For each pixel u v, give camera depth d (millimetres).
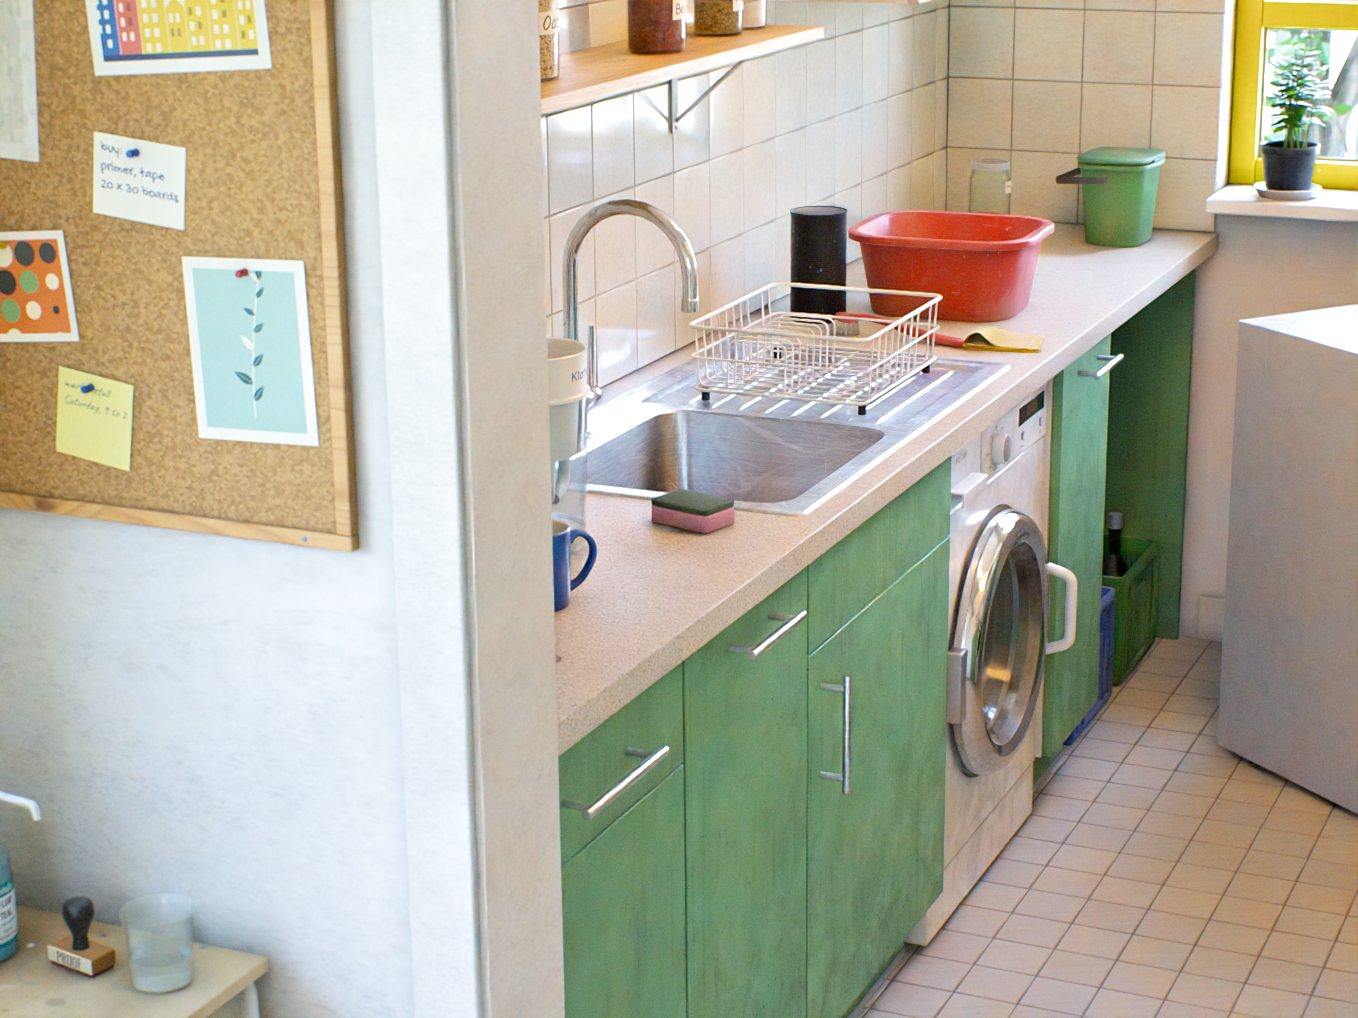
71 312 2366
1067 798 4686
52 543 2464
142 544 2418
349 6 2172
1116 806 4647
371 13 2149
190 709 2446
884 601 3598
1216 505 5446
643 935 2922
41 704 2524
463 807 2324
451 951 2373
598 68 3572
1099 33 5279
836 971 3573
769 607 3184
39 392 2408
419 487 2253
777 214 4620
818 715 3393
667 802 2947
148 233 2308
